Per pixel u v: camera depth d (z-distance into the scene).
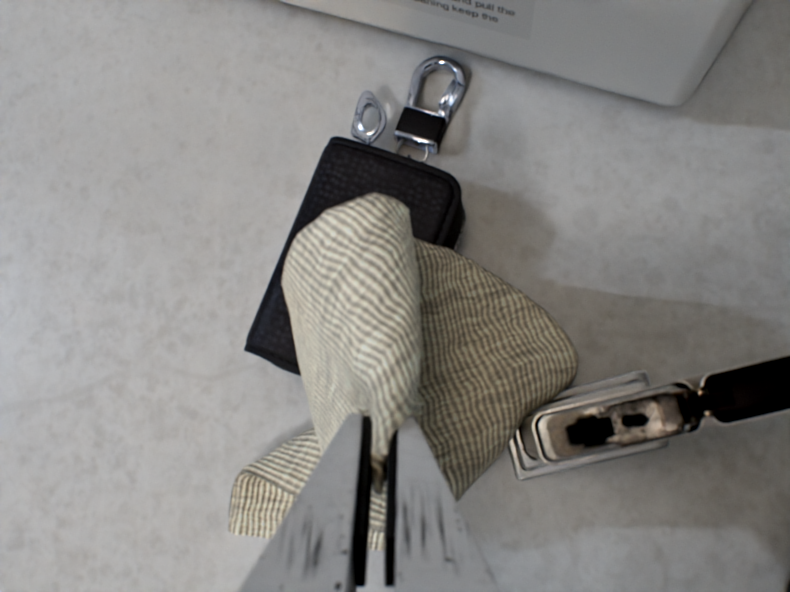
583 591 0.210
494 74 0.248
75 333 0.248
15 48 0.276
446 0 0.212
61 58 0.272
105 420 0.240
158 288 0.247
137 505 0.232
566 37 0.209
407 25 0.236
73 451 0.239
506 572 0.214
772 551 0.206
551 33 0.210
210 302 0.244
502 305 0.214
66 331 0.248
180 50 0.266
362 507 0.119
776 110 0.233
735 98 0.235
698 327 0.222
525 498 0.218
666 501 0.212
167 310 0.245
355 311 0.143
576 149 0.239
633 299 0.226
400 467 0.126
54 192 0.260
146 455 0.235
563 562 0.212
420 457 0.129
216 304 0.243
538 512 0.216
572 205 0.235
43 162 0.263
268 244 0.245
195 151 0.256
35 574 0.232
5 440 0.243
